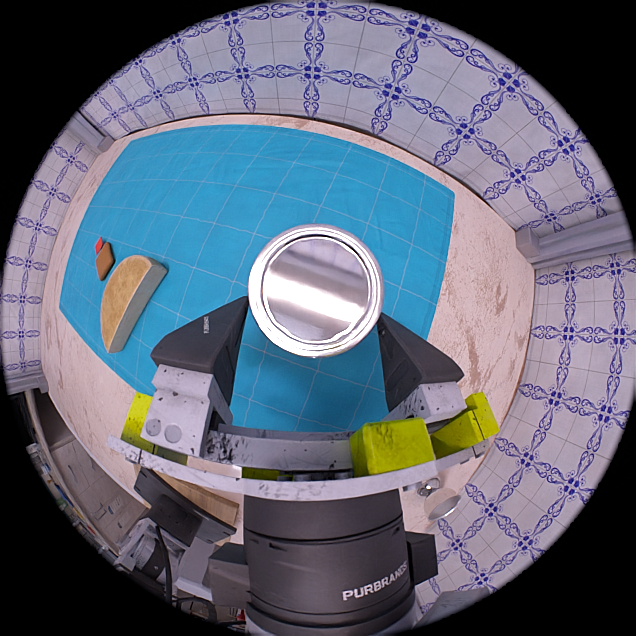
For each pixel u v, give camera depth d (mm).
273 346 185
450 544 131
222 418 65
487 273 203
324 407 188
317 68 95
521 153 88
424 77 70
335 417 189
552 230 145
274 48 60
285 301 100
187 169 175
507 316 206
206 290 180
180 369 54
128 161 162
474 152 139
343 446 55
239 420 182
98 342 166
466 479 206
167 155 171
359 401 190
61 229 143
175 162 173
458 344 199
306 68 96
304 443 54
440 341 197
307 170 186
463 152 149
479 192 201
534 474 97
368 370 191
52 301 146
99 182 156
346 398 189
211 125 175
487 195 194
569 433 75
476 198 203
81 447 312
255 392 184
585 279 96
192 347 59
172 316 177
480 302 202
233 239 182
